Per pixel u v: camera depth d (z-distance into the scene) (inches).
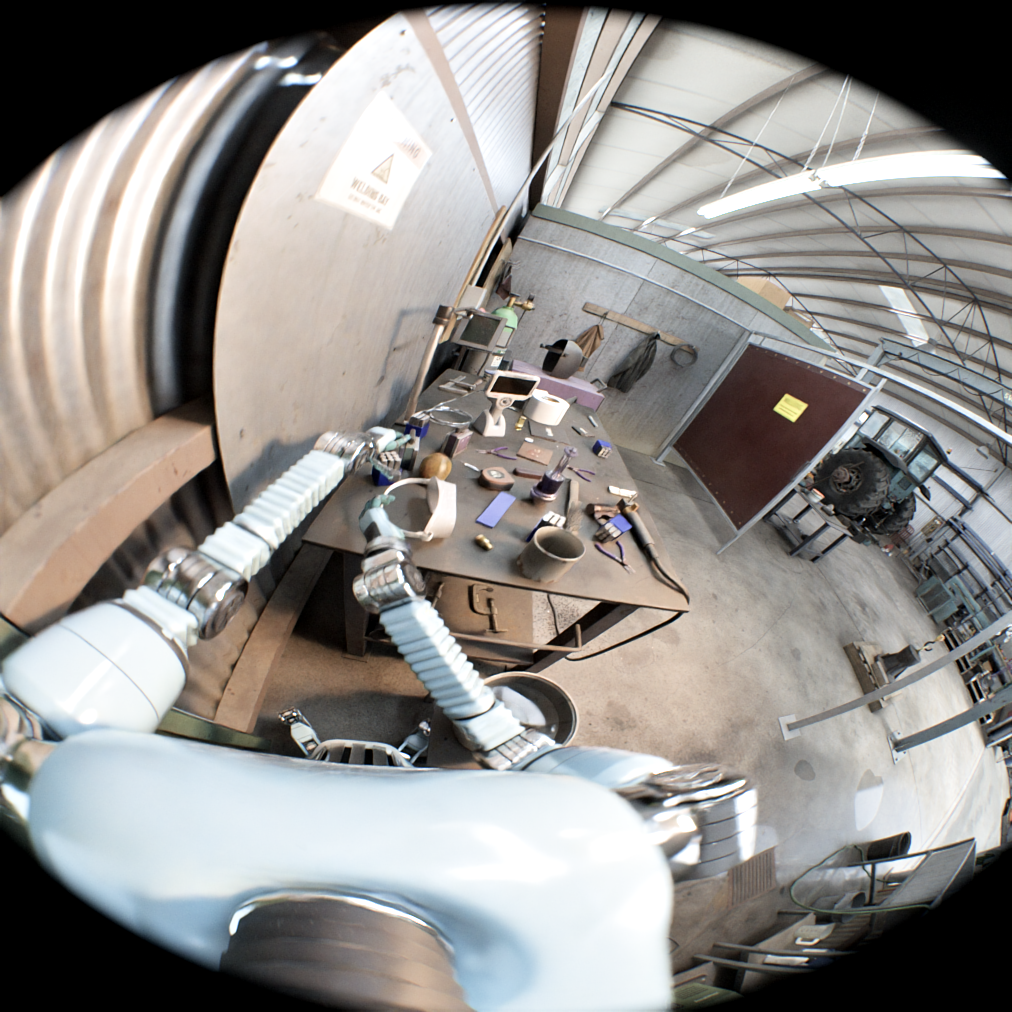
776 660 71.02
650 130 59.67
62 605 5.74
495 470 35.29
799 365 82.44
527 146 34.00
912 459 172.97
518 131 24.12
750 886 17.47
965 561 195.50
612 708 50.84
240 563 12.10
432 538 26.77
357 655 45.69
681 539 104.09
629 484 46.28
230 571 11.31
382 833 2.80
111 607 6.30
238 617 29.94
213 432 13.79
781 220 126.93
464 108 8.10
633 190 149.89
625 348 120.13
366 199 11.61
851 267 152.86
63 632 4.11
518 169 42.44
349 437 19.36
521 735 14.58
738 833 4.06
